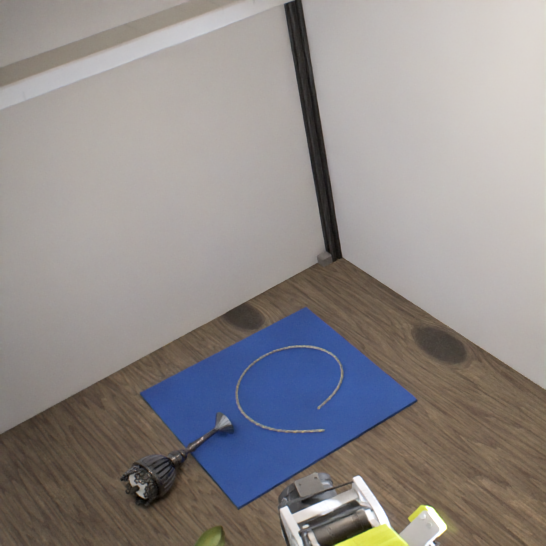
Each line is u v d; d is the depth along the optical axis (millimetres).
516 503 1329
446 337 1612
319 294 1729
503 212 1390
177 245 1593
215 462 1425
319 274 1775
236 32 1520
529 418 1453
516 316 1473
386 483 1375
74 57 764
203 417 1500
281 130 1643
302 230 1752
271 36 1564
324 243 1795
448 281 1574
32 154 1382
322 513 985
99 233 1494
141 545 1321
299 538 928
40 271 1454
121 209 1503
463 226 1478
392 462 1405
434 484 1367
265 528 1328
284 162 1671
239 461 1423
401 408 1484
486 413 1468
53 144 1396
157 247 1570
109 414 1527
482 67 1293
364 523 935
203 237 1620
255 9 844
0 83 736
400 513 1331
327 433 1454
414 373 1549
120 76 1424
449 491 1355
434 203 1511
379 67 1469
